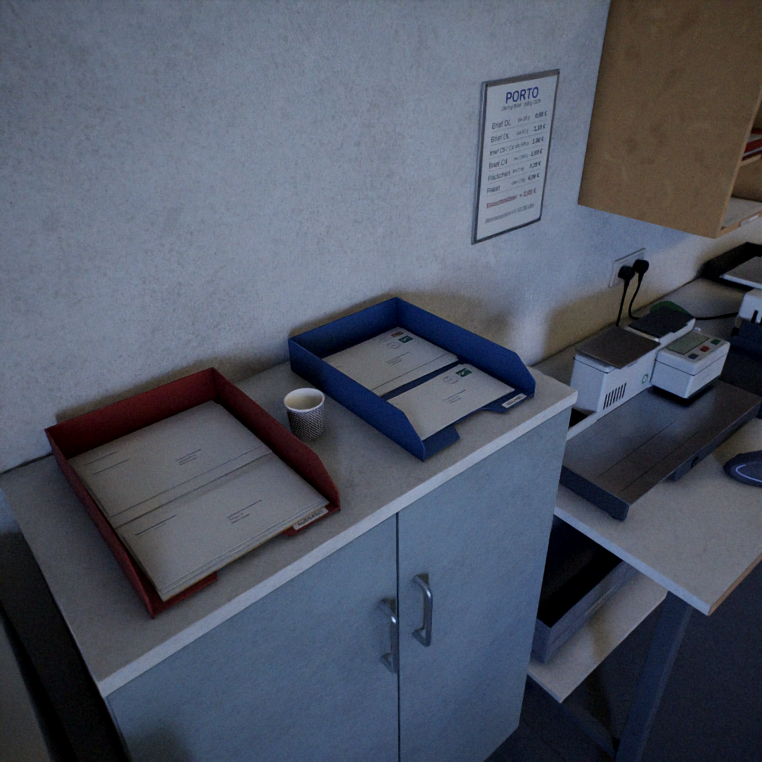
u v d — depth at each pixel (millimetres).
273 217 1034
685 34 1259
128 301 937
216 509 821
